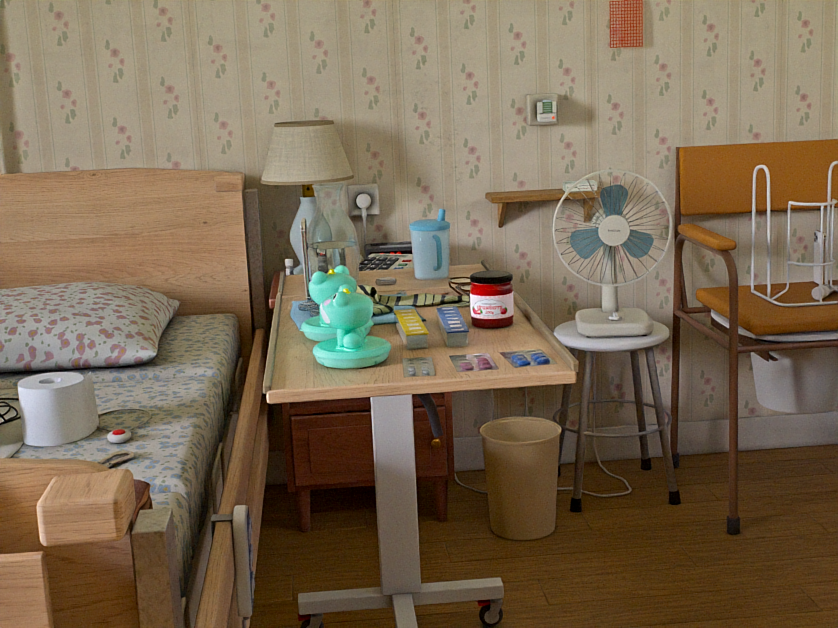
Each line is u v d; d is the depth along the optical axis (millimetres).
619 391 3290
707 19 3102
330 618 2446
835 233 3255
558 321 3232
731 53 3127
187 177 2941
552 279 3207
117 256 2965
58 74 2979
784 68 3148
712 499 3000
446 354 1594
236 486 1896
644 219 3196
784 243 3247
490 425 2883
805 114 3179
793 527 2804
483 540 2807
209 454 2089
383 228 3135
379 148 3091
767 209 2856
